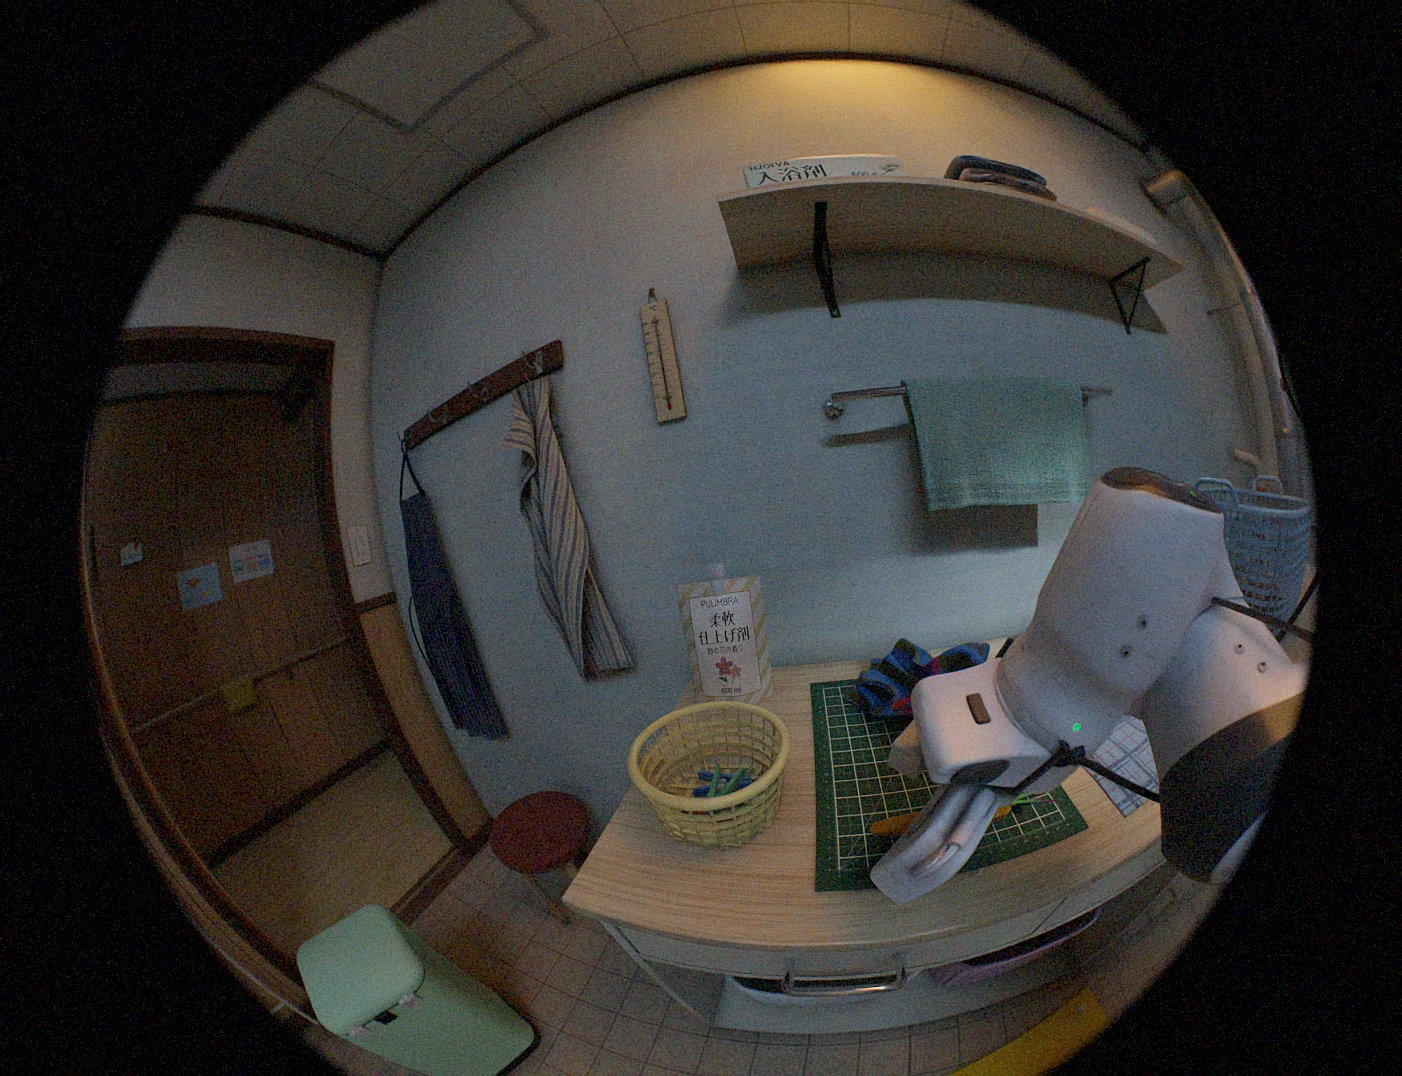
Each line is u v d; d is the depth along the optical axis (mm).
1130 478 73
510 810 749
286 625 1122
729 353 540
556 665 769
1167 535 54
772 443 555
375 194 407
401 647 924
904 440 497
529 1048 225
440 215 616
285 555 1157
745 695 515
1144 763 130
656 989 476
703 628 520
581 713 782
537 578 673
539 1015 348
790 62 276
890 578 547
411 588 809
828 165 284
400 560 882
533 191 540
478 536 759
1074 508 418
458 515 767
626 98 409
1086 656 90
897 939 134
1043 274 325
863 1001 328
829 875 211
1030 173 167
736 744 386
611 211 519
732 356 540
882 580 552
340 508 743
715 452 582
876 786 297
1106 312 284
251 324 306
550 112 412
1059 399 327
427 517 752
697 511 611
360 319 705
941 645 542
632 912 203
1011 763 115
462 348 676
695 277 521
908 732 200
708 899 212
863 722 409
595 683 748
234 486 798
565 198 530
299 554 1253
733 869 241
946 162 306
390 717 812
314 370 901
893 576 545
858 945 142
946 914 136
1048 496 366
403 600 917
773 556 593
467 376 685
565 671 765
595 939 638
